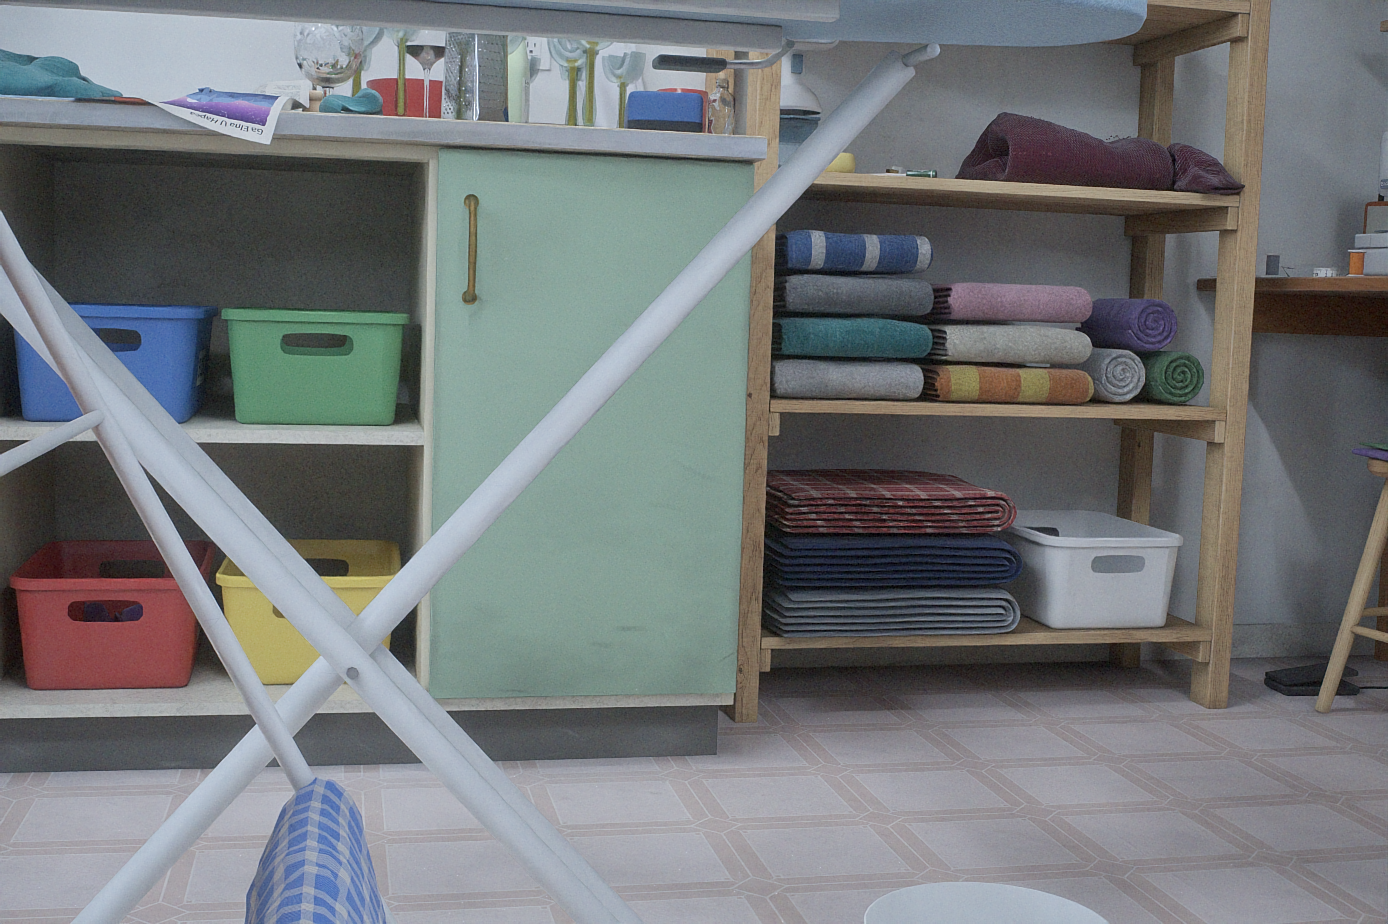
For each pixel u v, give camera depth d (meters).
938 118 2.933
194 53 2.642
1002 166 2.720
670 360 2.232
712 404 2.251
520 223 2.167
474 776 1.045
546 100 2.776
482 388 2.179
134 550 2.508
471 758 1.131
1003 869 1.924
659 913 1.751
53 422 2.153
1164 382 2.749
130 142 2.067
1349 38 3.099
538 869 1.057
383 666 1.111
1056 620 2.694
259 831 1.968
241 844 1.919
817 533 2.612
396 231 2.728
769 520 2.644
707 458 2.257
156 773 2.187
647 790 2.194
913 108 2.921
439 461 2.176
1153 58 2.920
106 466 2.663
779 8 1.010
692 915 1.748
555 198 2.174
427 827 2.008
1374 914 1.804
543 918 1.725
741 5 1.005
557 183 2.173
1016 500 3.044
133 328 2.152
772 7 1.009
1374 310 3.106
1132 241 3.035
